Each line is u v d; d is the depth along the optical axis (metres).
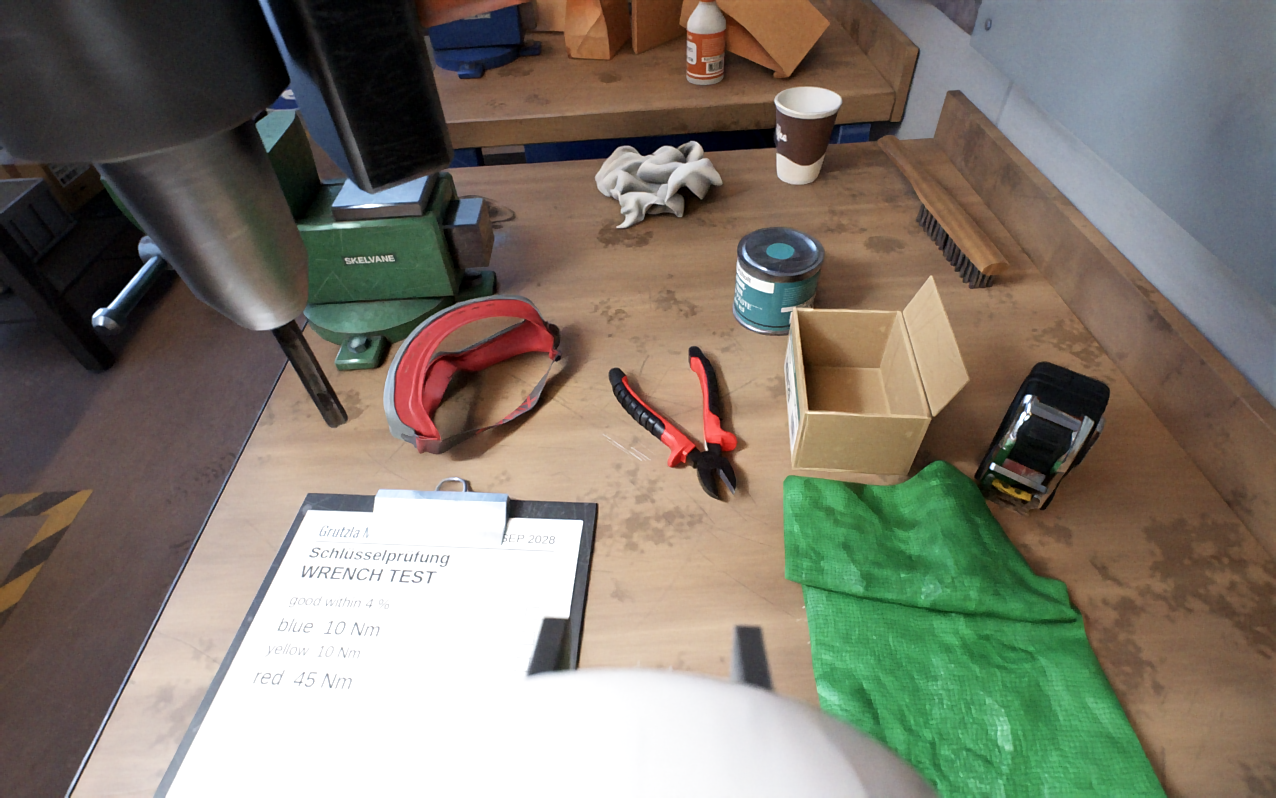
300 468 0.513
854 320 0.519
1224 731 0.351
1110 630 0.392
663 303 0.636
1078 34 0.571
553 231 0.738
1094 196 0.591
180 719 0.384
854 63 1.044
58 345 2.049
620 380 0.540
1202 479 0.463
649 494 0.478
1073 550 0.430
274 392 0.576
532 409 0.545
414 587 0.431
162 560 1.476
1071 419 0.409
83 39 0.123
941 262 0.659
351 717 0.375
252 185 0.169
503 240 0.728
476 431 0.508
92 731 1.222
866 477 0.479
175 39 0.131
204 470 1.657
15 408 1.856
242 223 0.171
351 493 0.493
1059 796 0.327
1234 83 0.428
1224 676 0.370
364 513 0.475
